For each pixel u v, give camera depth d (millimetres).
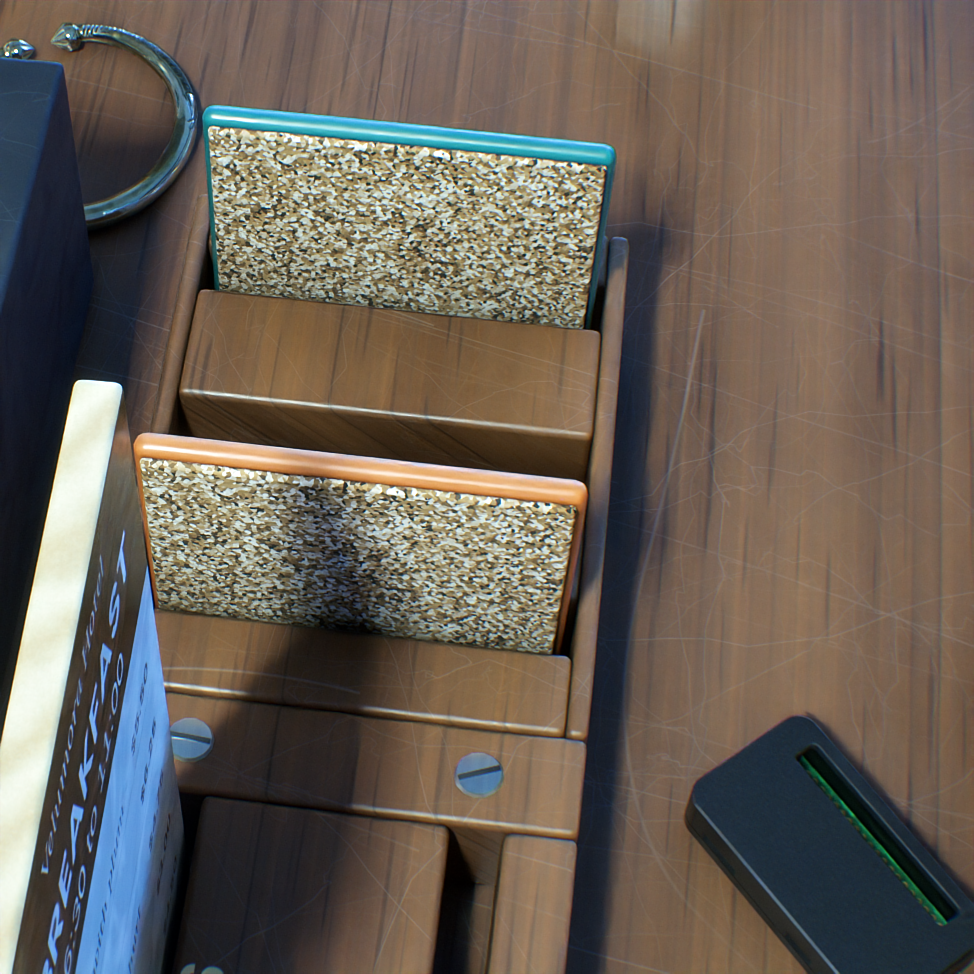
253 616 553
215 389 582
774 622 591
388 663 540
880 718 576
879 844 553
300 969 501
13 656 595
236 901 510
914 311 641
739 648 588
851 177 666
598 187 545
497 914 507
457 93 687
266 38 701
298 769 526
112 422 370
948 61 688
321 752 528
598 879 556
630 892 554
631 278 650
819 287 646
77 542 358
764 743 557
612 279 595
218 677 539
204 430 594
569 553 509
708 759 572
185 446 503
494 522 500
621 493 613
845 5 701
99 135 684
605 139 676
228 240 585
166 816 486
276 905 509
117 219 662
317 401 579
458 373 581
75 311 630
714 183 667
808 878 538
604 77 689
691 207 662
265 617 552
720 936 547
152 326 647
